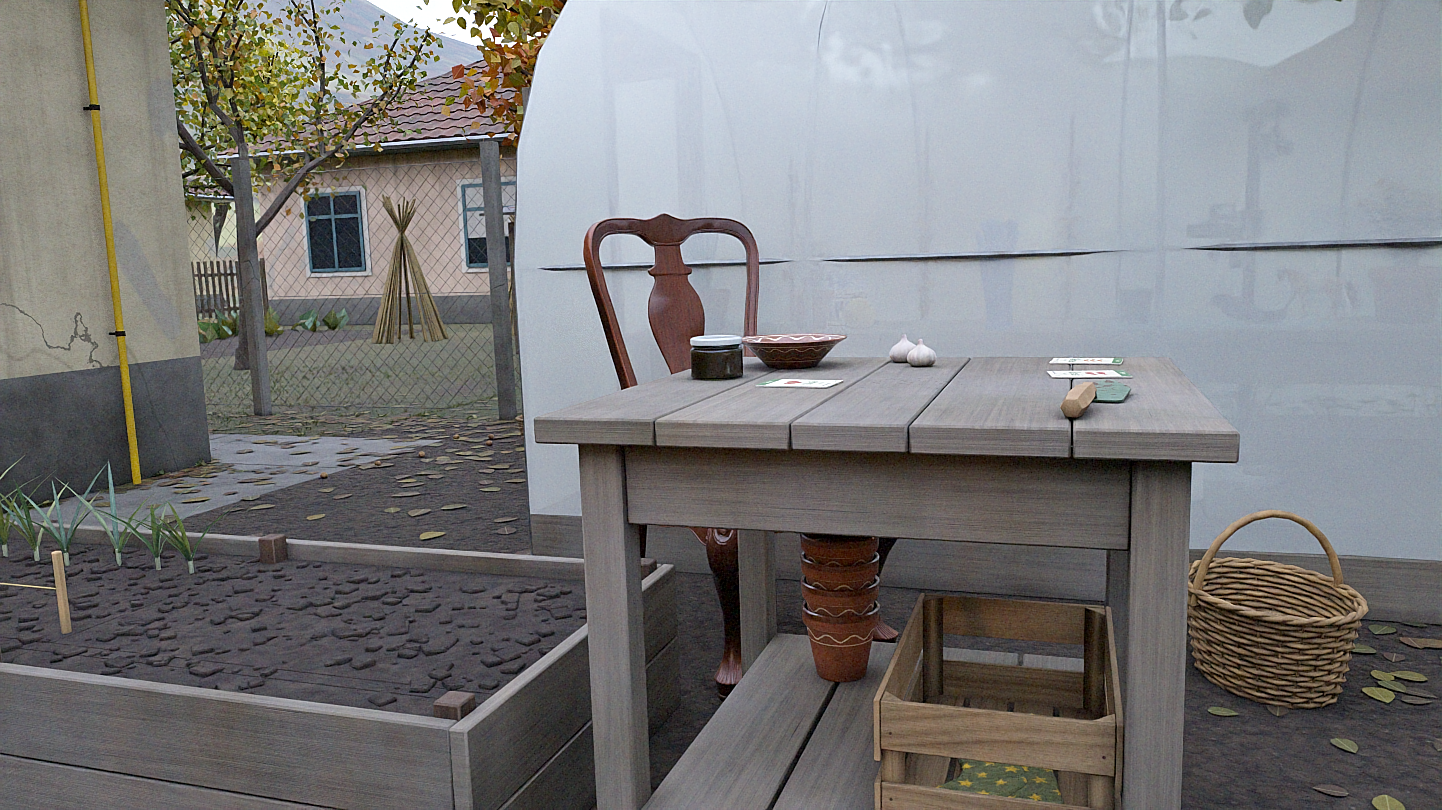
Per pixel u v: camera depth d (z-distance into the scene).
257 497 4.373
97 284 4.634
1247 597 2.411
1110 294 2.659
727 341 1.648
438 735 1.432
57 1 4.433
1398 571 2.536
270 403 7.027
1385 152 2.469
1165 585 1.140
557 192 3.141
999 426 1.134
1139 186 2.621
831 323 2.898
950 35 2.887
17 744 1.703
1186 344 2.617
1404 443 2.510
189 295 5.120
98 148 4.552
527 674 1.604
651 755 1.982
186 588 2.238
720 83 3.058
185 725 1.579
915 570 2.916
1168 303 2.615
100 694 1.626
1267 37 2.601
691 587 3.001
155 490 4.617
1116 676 1.358
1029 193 2.721
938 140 2.797
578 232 3.124
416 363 10.606
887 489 1.238
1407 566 2.528
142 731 1.609
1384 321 2.489
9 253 4.248
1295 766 1.865
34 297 4.353
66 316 4.493
